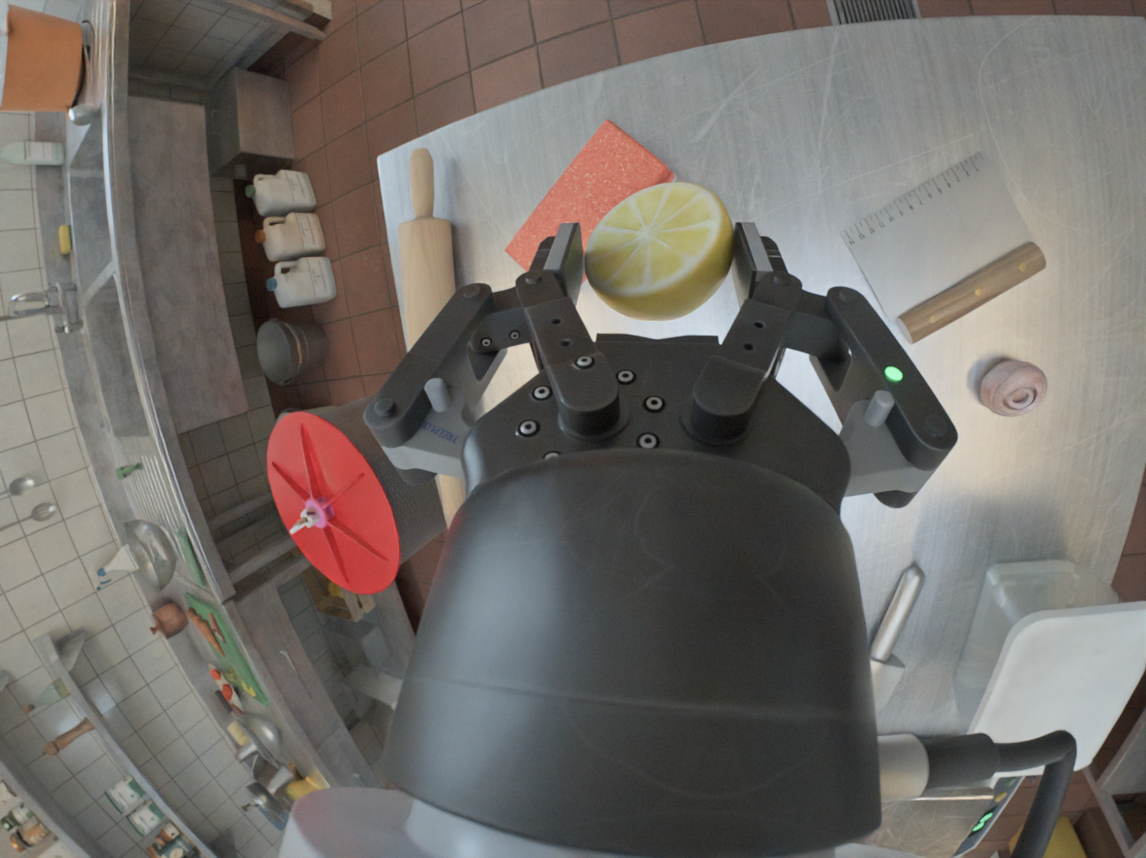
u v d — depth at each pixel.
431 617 0.058
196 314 1.134
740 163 0.345
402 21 1.322
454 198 0.459
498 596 0.050
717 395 0.085
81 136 0.902
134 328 0.940
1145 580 0.811
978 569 0.341
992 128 0.249
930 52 0.251
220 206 1.717
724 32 0.985
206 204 1.133
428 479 0.119
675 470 0.054
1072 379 0.269
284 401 2.088
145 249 0.971
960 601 0.355
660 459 0.056
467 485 0.092
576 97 0.381
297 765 1.426
